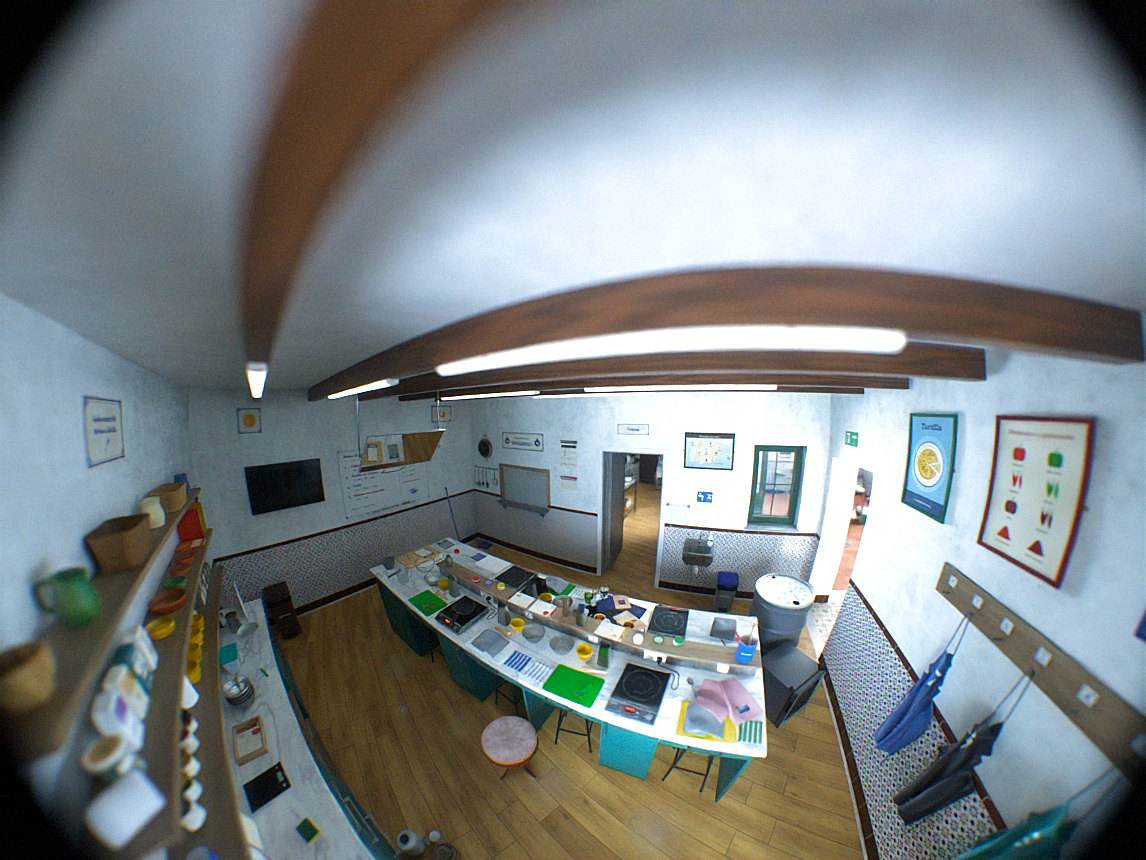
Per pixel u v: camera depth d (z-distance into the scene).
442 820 0.599
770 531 2.874
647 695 1.123
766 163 0.227
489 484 4.947
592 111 0.194
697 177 0.286
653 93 0.164
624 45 0.112
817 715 1.101
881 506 1.376
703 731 0.826
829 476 2.442
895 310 0.350
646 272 0.616
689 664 1.338
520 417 4.515
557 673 1.364
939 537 0.727
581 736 1.399
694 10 0.069
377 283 0.554
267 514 1.908
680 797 0.814
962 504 0.605
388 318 0.812
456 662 1.689
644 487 9.092
